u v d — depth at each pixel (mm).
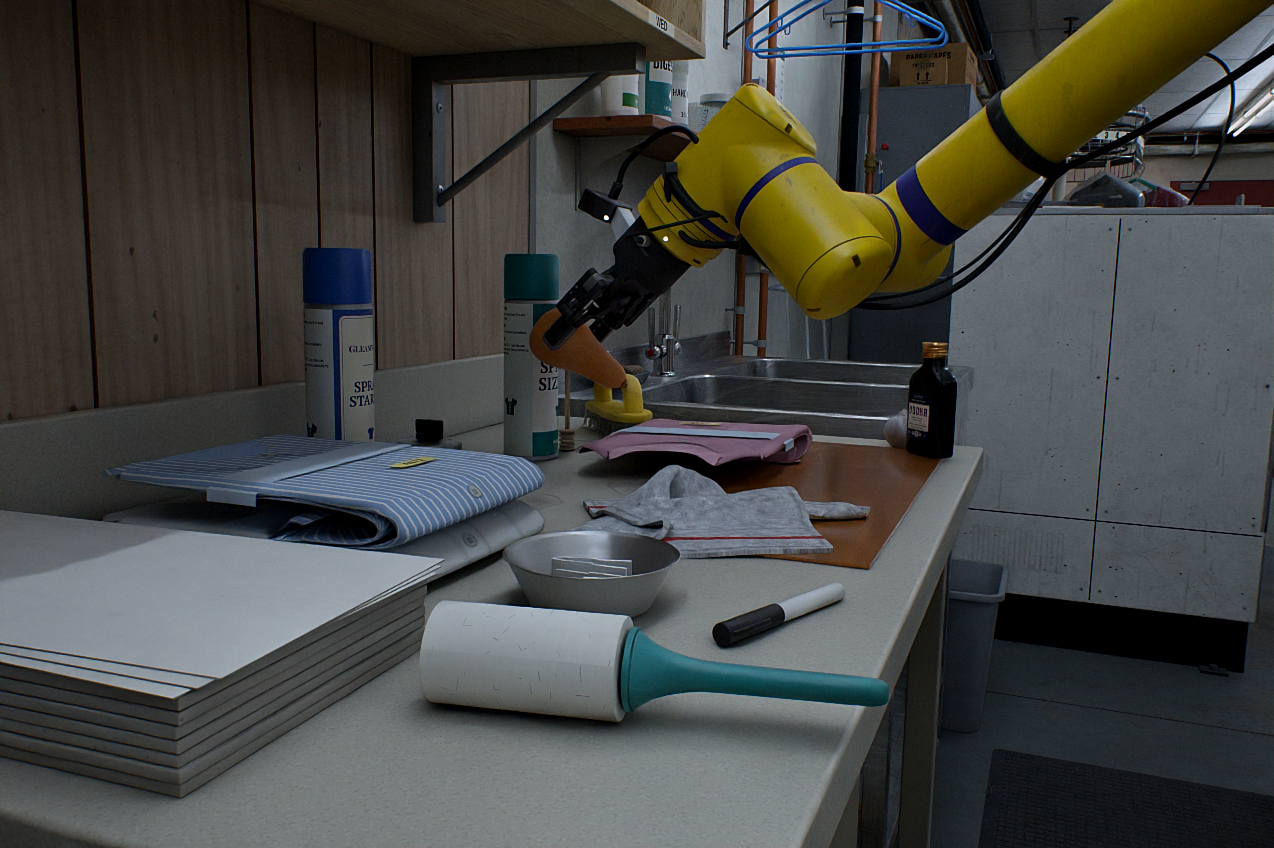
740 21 2563
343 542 720
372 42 1238
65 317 882
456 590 746
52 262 867
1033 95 955
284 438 946
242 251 1066
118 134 918
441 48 1256
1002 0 5326
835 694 502
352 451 879
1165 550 3047
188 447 986
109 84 906
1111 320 3023
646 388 1863
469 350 1491
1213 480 2978
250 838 420
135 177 938
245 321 1077
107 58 902
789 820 441
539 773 478
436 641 531
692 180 1042
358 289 1009
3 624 519
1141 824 2158
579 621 530
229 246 1049
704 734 522
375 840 420
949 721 2596
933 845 2076
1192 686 2909
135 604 552
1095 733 2599
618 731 523
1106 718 2688
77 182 883
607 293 1109
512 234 1583
